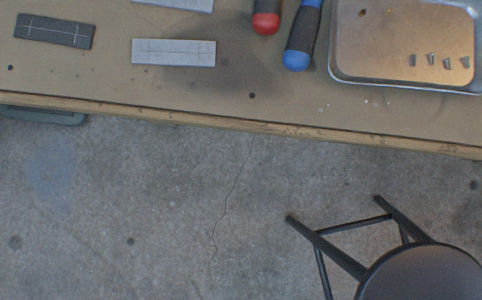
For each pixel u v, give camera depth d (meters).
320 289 1.375
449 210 1.382
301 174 1.389
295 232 1.382
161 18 0.498
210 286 1.377
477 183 1.385
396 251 0.768
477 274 0.762
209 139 1.394
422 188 1.385
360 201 1.385
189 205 1.387
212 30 0.497
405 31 0.494
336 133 0.492
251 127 0.493
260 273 1.378
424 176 1.386
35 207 1.389
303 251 1.380
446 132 0.491
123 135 1.396
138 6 0.498
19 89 0.496
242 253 1.380
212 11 0.498
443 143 0.492
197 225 1.384
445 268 0.764
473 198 1.383
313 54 0.495
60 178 1.391
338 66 0.493
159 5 0.496
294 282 1.376
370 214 1.383
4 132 1.399
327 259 1.378
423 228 1.380
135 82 0.495
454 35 0.493
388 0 0.495
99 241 1.384
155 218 1.386
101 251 1.383
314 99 0.493
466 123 0.491
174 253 1.381
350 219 1.383
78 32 0.493
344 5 0.495
